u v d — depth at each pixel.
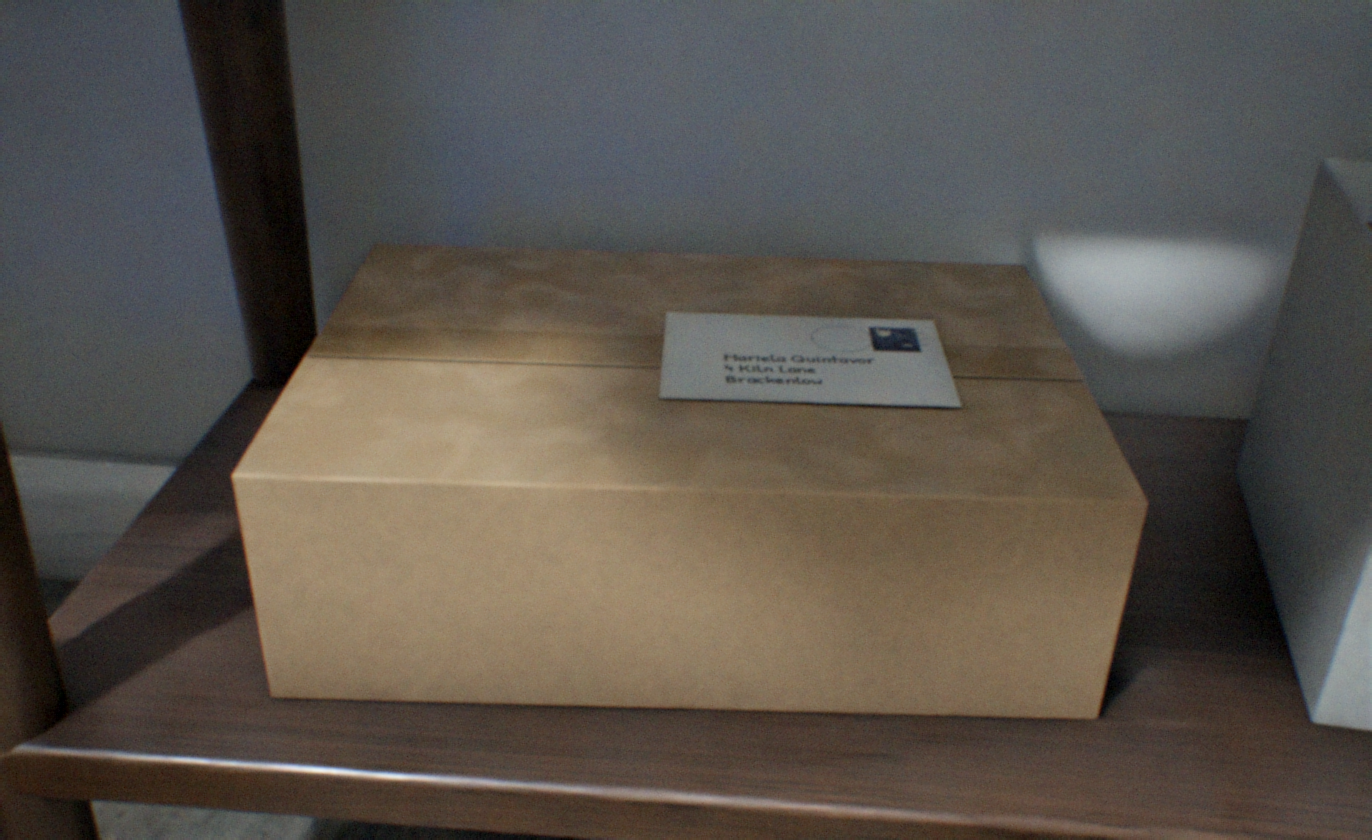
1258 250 0.650
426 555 0.408
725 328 0.493
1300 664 0.464
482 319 0.493
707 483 0.399
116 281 0.700
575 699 0.437
